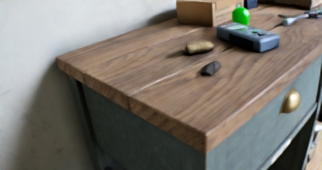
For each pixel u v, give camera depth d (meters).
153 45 0.591
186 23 0.736
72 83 0.630
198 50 0.509
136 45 0.603
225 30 0.562
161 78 0.438
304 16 0.703
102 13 0.672
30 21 0.554
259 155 0.507
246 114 0.347
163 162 0.459
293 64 0.437
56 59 0.600
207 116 0.327
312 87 0.650
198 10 0.690
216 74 0.430
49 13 0.579
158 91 0.398
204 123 0.315
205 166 0.352
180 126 0.325
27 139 0.625
